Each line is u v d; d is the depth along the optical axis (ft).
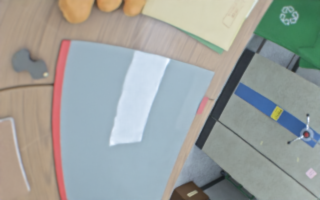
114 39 0.596
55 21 0.320
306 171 5.187
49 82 0.459
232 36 1.115
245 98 5.733
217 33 0.997
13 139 0.375
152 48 0.782
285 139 5.376
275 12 3.569
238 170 6.337
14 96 0.319
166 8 0.645
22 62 0.273
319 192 5.060
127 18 0.572
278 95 5.268
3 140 0.315
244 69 5.653
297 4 3.158
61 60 0.446
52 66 0.433
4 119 0.297
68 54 0.463
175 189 8.198
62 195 0.782
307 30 3.355
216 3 0.818
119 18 0.544
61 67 0.464
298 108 5.038
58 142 0.627
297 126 5.069
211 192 11.254
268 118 5.540
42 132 0.534
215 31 0.973
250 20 1.173
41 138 0.541
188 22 0.791
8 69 0.221
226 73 1.427
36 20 0.228
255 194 6.146
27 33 0.225
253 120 5.794
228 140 6.356
